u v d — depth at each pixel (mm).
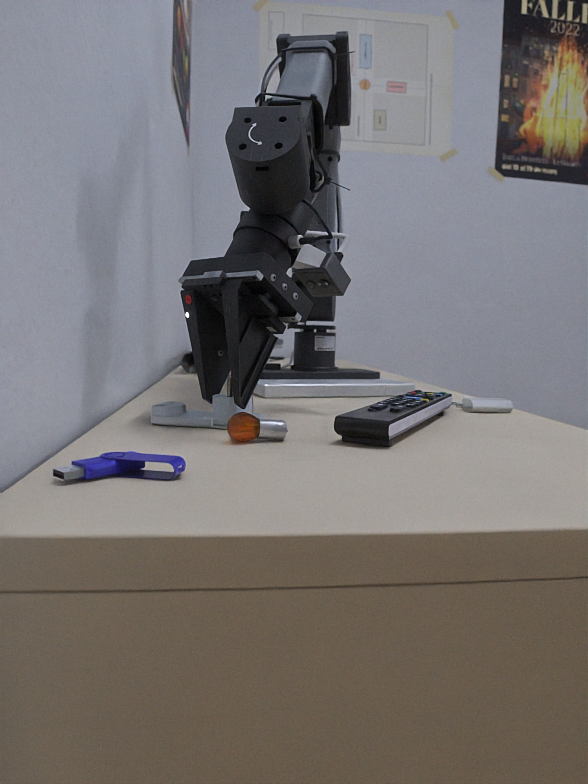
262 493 296
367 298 1742
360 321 1747
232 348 462
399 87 1679
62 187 405
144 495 286
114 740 240
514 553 252
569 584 257
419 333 1773
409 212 1727
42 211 364
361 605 246
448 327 1782
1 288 302
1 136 295
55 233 392
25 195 333
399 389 764
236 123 443
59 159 395
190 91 1456
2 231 301
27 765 237
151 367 874
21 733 235
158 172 903
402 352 1774
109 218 560
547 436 489
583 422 1873
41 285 366
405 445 433
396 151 1700
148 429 469
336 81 693
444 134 1711
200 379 499
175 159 1147
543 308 1812
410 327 1768
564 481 336
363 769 256
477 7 1679
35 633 231
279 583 241
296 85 585
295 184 457
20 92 318
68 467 306
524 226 1774
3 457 309
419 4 1659
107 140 541
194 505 272
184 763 245
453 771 262
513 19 1695
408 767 259
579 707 266
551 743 266
